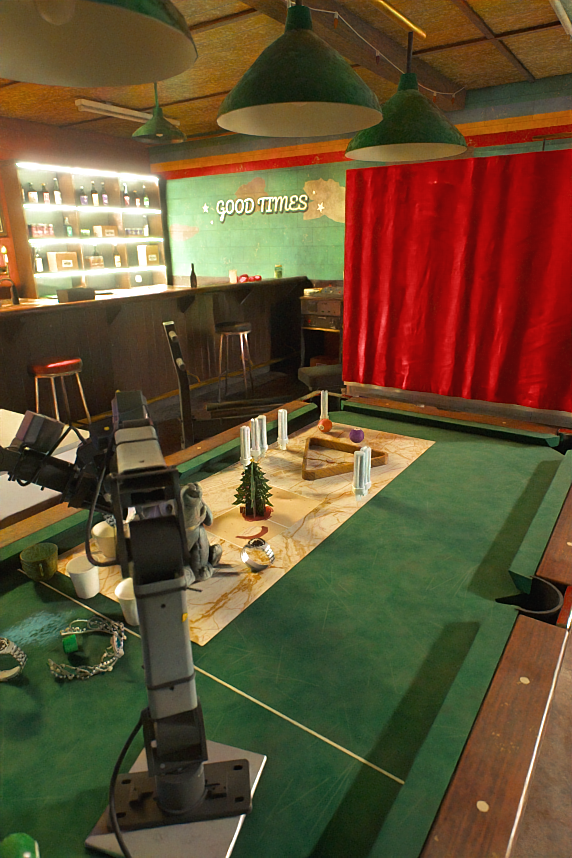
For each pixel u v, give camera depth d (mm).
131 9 558
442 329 2350
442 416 2206
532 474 1751
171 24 603
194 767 716
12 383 3866
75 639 1015
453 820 677
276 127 1237
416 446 1999
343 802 742
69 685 947
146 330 4804
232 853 683
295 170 6069
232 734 847
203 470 1825
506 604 1075
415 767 748
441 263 2273
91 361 4384
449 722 816
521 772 736
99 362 4449
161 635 670
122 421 844
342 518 1493
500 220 2100
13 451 1001
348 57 3486
